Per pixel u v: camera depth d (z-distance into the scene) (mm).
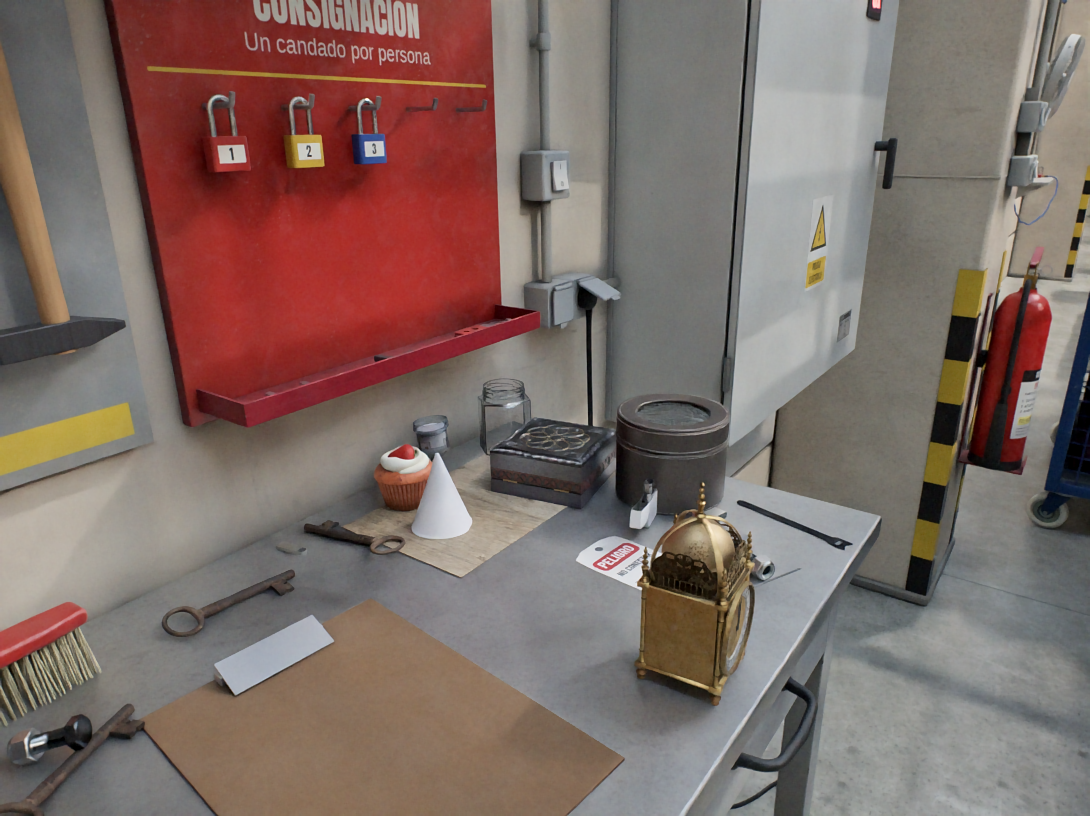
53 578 729
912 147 1960
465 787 552
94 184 676
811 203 1496
